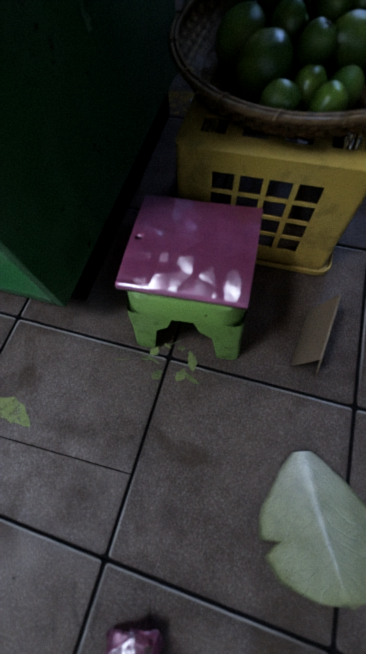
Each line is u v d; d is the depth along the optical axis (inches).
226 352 17.53
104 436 17.44
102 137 16.48
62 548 15.50
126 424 17.60
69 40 12.39
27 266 13.29
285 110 12.10
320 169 13.83
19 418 18.23
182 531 15.39
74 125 14.00
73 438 17.54
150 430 17.36
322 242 17.87
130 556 15.16
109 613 14.37
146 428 17.50
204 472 16.32
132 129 19.61
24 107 11.07
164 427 17.36
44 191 13.16
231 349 16.97
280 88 12.65
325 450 16.26
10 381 19.16
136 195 24.22
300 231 21.66
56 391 18.67
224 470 16.28
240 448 16.63
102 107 15.79
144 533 15.48
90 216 17.29
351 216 15.73
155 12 18.73
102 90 15.42
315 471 15.61
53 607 14.61
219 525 15.36
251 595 14.21
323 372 17.82
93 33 13.70
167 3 19.99
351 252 20.70
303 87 13.21
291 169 14.24
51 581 15.01
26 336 20.26
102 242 21.02
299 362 17.10
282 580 13.17
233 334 15.04
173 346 19.26
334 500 14.87
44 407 18.36
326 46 12.70
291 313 19.37
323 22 12.41
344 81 12.85
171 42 14.57
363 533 14.00
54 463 17.11
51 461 17.16
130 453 16.98
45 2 10.83
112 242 22.63
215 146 14.43
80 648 13.97
